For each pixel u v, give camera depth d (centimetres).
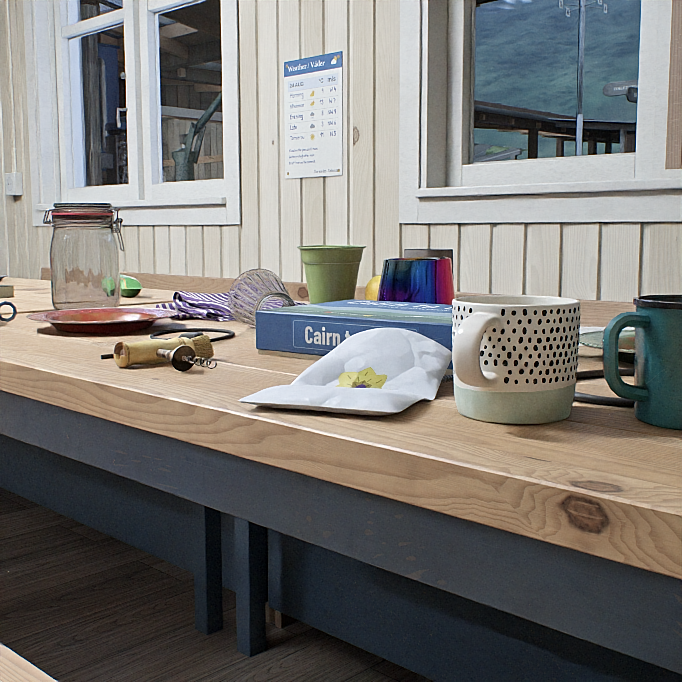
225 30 244.4
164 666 179.8
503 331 63.0
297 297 231.5
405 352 78.7
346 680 174.1
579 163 182.1
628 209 167.4
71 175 328.1
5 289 183.2
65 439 96.2
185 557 216.7
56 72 324.9
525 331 62.7
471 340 61.1
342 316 92.8
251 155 242.6
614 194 169.0
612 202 169.5
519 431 62.2
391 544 63.7
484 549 57.9
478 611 155.0
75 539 253.3
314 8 221.0
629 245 168.6
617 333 62.2
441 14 200.2
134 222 284.1
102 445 90.8
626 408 70.0
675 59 159.0
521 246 185.3
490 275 191.8
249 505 74.8
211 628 193.9
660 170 168.0
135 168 290.8
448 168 205.3
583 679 141.5
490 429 62.8
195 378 84.4
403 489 57.3
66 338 115.3
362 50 211.2
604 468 52.6
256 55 238.0
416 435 61.1
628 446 57.9
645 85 170.9
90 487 246.2
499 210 187.4
